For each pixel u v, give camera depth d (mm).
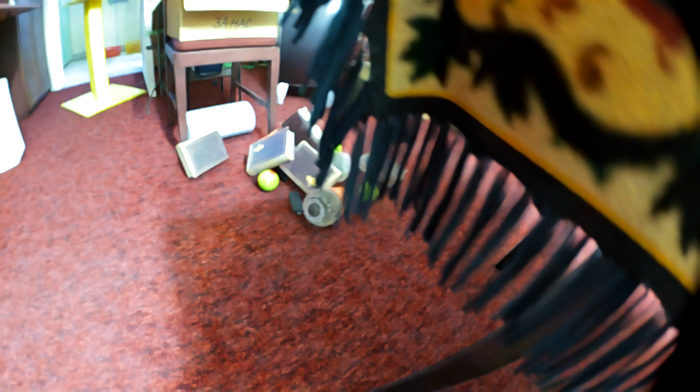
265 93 1797
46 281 447
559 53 53
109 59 2764
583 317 54
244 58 886
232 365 429
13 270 422
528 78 66
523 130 73
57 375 283
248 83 1974
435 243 125
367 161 140
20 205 615
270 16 864
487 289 96
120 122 1231
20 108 1127
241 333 493
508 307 85
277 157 890
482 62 87
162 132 1179
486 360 216
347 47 119
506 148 83
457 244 783
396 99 128
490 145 91
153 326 459
